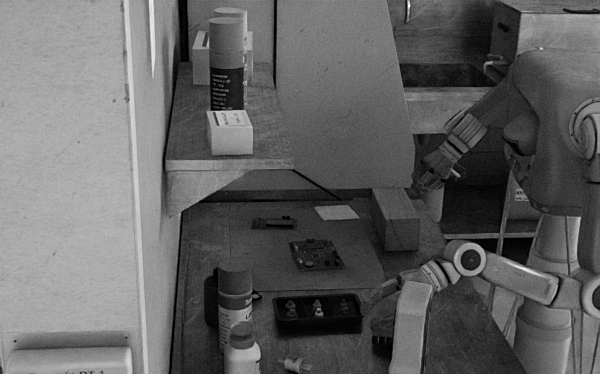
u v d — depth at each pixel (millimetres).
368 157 2374
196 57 1804
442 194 3828
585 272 1670
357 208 2322
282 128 1553
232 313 1578
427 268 1598
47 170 850
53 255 886
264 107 1678
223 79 1528
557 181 1758
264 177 2363
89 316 918
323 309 1793
